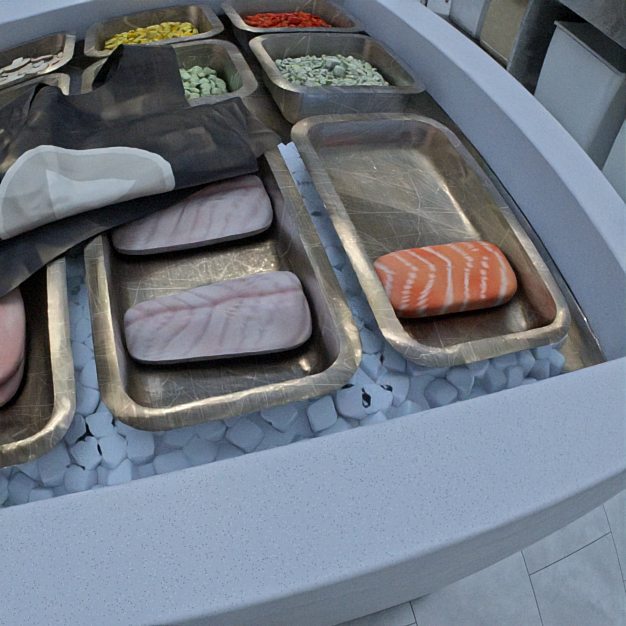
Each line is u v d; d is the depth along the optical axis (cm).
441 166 47.1
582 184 38.8
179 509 25.5
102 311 34.6
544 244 45.0
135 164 37.7
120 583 23.8
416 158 48.5
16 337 35.1
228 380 37.1
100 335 33.9
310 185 46.0
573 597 112.4
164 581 24.0
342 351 34.2
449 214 45.3
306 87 48.0
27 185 34.8
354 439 27.4
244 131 41.8
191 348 36.8
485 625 109.9
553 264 44.5
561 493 26.6
